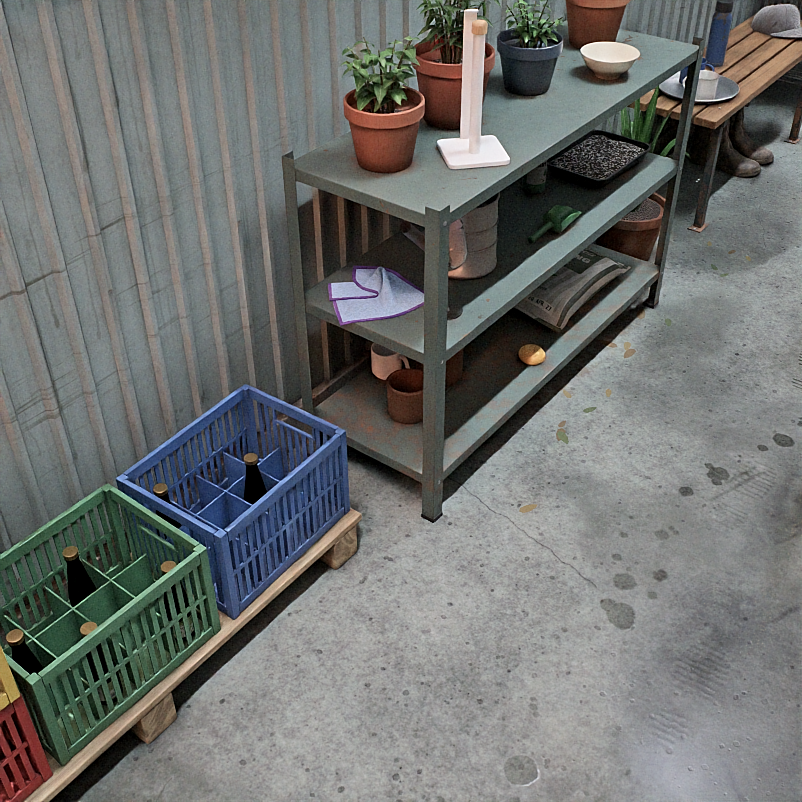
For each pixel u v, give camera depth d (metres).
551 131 2.312
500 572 2.365
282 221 2.358
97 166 1.869
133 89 1.869
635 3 3.432
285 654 2.181
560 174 2.865
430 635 2.220
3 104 1.667
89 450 2.129
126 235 1.988
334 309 2.344
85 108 1.800
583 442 2.734
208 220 2.141
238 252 2.261
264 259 2.355
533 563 2.388
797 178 3.999
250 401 2.363
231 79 2.059
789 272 3.433
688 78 2.832
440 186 2.092
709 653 2.181
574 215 2.608
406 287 2.416
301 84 2.234
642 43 2.779
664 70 2.616
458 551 2.418
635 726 2.039
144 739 2.001
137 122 1.906
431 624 2.244
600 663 2.161
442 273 2.064
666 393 2.904
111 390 2.115
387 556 2.406
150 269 2.075
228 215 2.202
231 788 1.933
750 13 4.379
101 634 1.789
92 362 2.042
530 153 2.218
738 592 2.316
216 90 2.031
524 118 2.372
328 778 1.949
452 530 2.473
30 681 1.699
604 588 2.326
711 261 3.491
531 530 2.473
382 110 2.092
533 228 2.650
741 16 4.270
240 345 2.404
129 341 2.104
